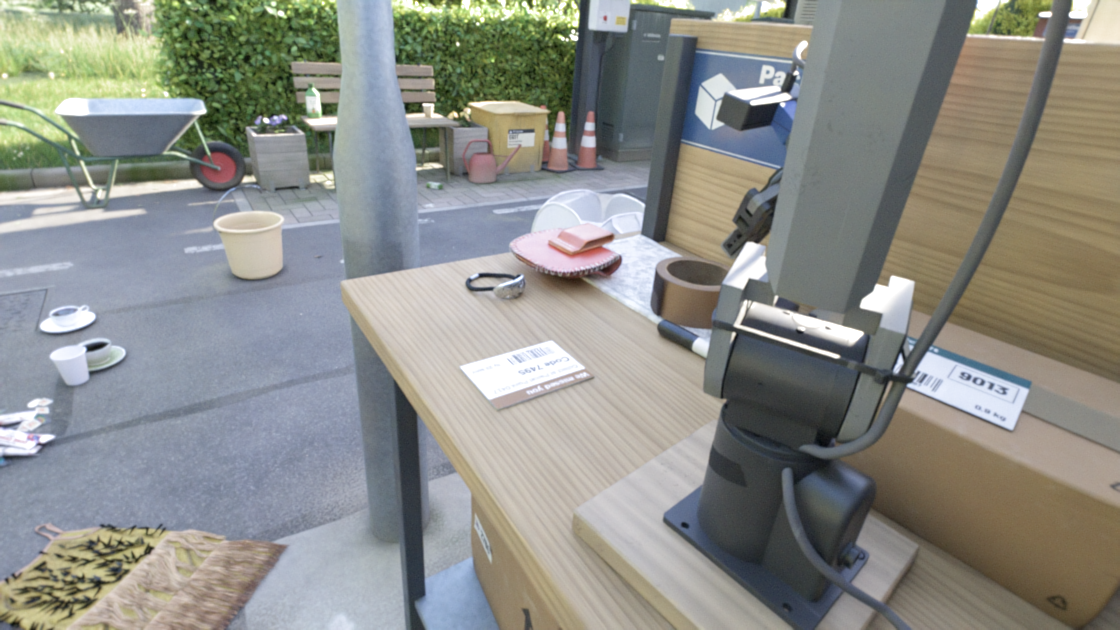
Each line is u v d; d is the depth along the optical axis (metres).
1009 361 0.444
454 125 4.338
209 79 4.325
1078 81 0.465
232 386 1.929
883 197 0.217
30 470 1.534
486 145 4.706
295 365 2.068
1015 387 0.405
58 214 3.240
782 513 0.312
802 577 0.312
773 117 0.520
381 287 0.678
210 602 1.225
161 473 1.558
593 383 0.529
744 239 0.570
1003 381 0.411
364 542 1.406
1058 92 0.477
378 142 0.996
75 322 2.186
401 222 1.074
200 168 3.716
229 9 4.229
